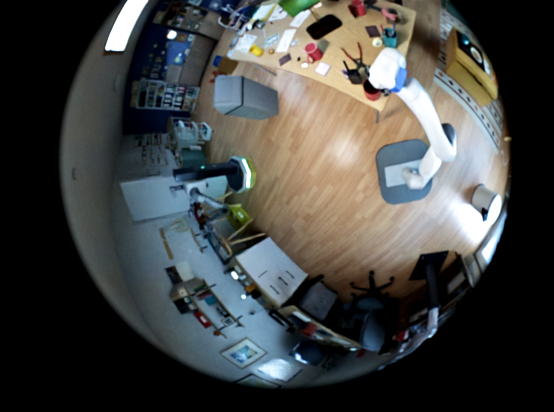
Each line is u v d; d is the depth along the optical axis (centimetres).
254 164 217.1
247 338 74.5
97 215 45.7
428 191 67.6
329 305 116.5
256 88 148.5
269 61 93.0
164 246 137.6
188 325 55.7
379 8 36.4
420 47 66.8
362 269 123.3
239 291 144.6
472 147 46.3
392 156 86.3
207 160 324.8
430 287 39.5
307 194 166.0
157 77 236.5
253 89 144.7
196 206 211.8
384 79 23.0
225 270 166.2
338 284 141.1
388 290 96.1
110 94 89.3
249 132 219.7
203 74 348.5
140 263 86.2
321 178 154.3
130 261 74.0
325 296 129.8
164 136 355.5
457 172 62.1
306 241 170.1
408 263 88.5
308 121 158.9
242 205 245.9
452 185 66.0
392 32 35.6
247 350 54.0
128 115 225.6
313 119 155.0
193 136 281.8
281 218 192.7
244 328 90.1
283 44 84.0
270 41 91.1
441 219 71.4
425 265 71.9
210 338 53.1
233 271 157.4
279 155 187.0
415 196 74.7
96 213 44.5
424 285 56.2
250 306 128.1
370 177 122.6
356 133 128.4
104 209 71.4
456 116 58.2
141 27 93.5
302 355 51.3
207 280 136.5
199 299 94.9
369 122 119.5
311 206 163.6
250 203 231.0
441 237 67.2
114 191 126.4
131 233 108.9
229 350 44.7
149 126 307.0
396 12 31.3
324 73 69.1
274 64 90.3
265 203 209.2
